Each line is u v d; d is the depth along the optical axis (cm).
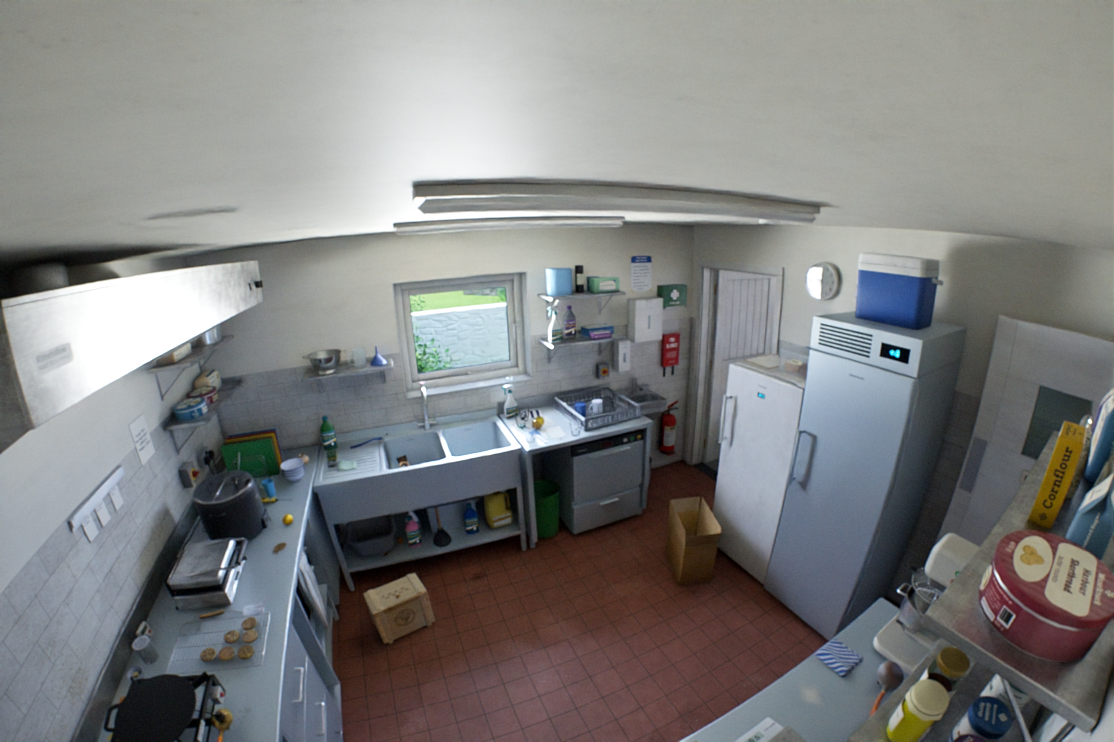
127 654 100.0
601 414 311.4
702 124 38.8
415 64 22.7
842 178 63.8
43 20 7.5
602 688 197.3
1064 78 13.2
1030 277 142.3
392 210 121.9
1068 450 45.2
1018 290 149.1
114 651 93.7
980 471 162.7
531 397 349.2
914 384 156.4
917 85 21.1
